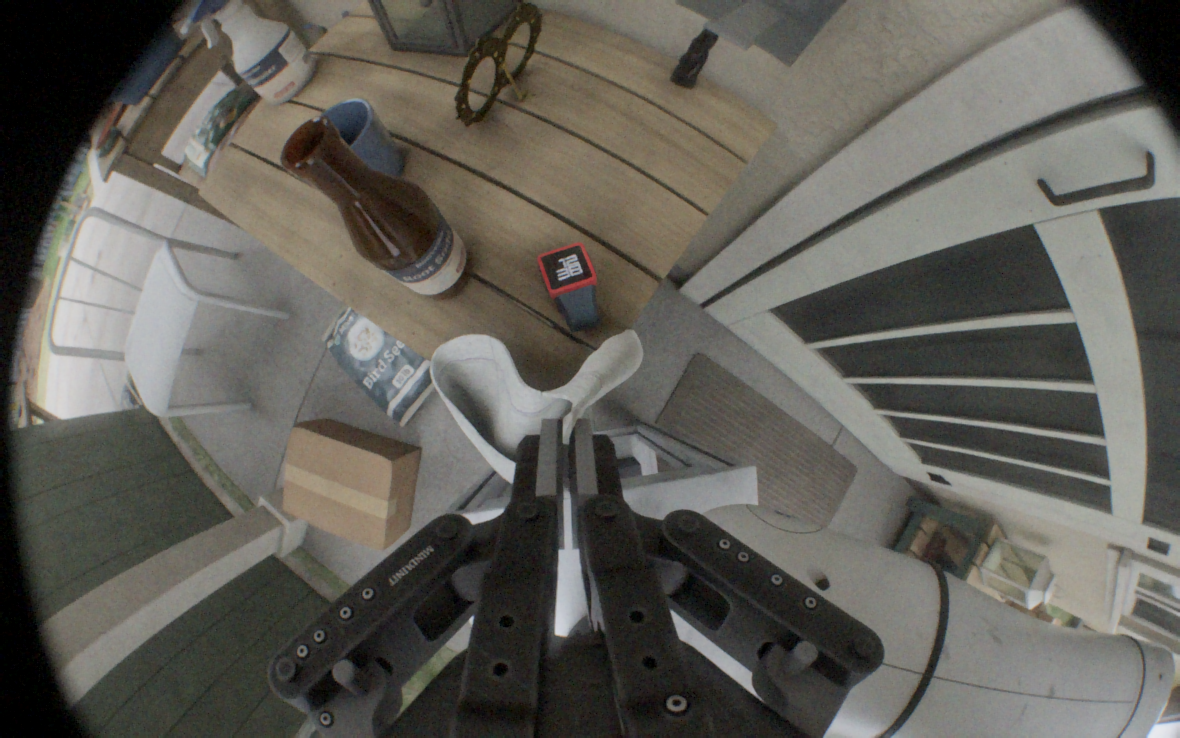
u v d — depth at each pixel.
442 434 1.030
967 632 0.129
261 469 0.931
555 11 0.295
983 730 0.106
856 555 0.177
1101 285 0.161
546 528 0.083
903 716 0.123
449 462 1.042
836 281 0.569
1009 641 0.119
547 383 0.342
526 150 0.308
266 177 0.250
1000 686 0.108
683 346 1.102
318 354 0.932
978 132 0.173
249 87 0.493
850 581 0.163
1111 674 0.065
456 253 0.262
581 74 0.300
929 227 0.328
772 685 0.064
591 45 0.294
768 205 0.536
